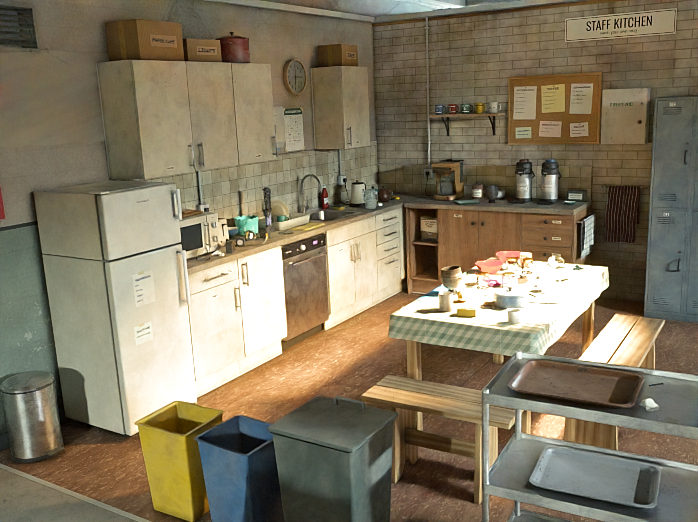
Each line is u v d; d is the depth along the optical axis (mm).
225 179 5547
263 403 4603
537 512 3278
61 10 4223
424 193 7322
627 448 3824
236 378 5043
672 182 5657
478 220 6461
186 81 4672
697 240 5651
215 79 4901
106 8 4491
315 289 5735
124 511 3432
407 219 6839
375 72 7333
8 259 4066
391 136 7393
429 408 3370
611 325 4431
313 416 2936
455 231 6600
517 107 6621
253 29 5695
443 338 3698
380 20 7156
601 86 6196
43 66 4153
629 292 6458
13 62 3994
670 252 5775
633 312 6132
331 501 2783
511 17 6491
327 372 5080
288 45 6096
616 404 2339
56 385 4407
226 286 4798
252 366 5211
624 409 2355
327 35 6578
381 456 2887
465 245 6577
